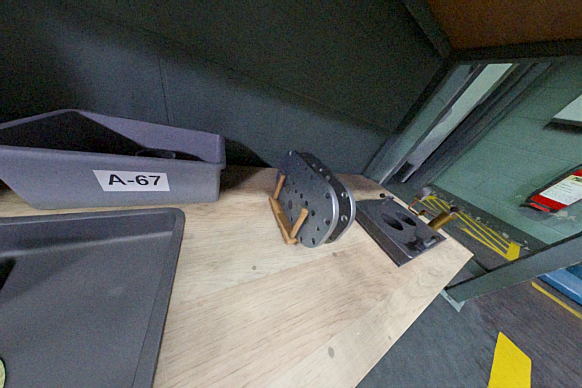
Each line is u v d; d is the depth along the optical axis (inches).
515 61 18.25
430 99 25.42
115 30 11.40
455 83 30.98
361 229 17.17
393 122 31.17
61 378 4.84
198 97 15.94
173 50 13.17
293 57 16.99
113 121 12.22
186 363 5.91
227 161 22.02
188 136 15.05
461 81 31.32
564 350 20.63
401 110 29.77
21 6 9.52
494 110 49.51
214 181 12.02
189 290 7.82
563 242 15.01
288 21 14.89
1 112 11.74
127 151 13.83
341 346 7.85
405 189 63.93
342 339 8.11
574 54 14.84
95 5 10.46
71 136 10.86
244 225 12.45
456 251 19.73
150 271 7.86
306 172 11.31
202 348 6.35
